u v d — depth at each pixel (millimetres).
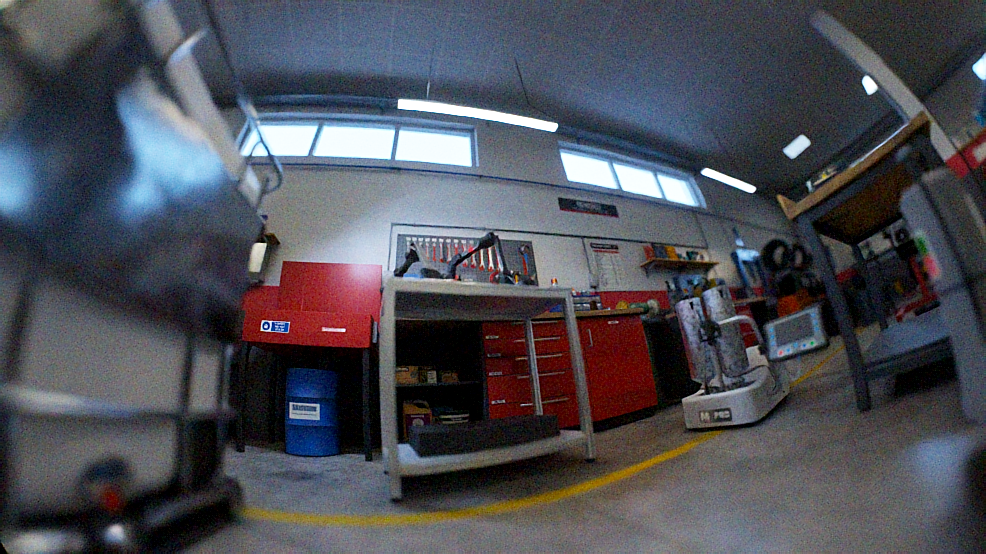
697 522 445
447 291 1269
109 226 260
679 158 4768
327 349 1746
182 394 436
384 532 591
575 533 548
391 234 2737
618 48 3110
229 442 1373
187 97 433
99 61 167
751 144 4651
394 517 699
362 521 646
